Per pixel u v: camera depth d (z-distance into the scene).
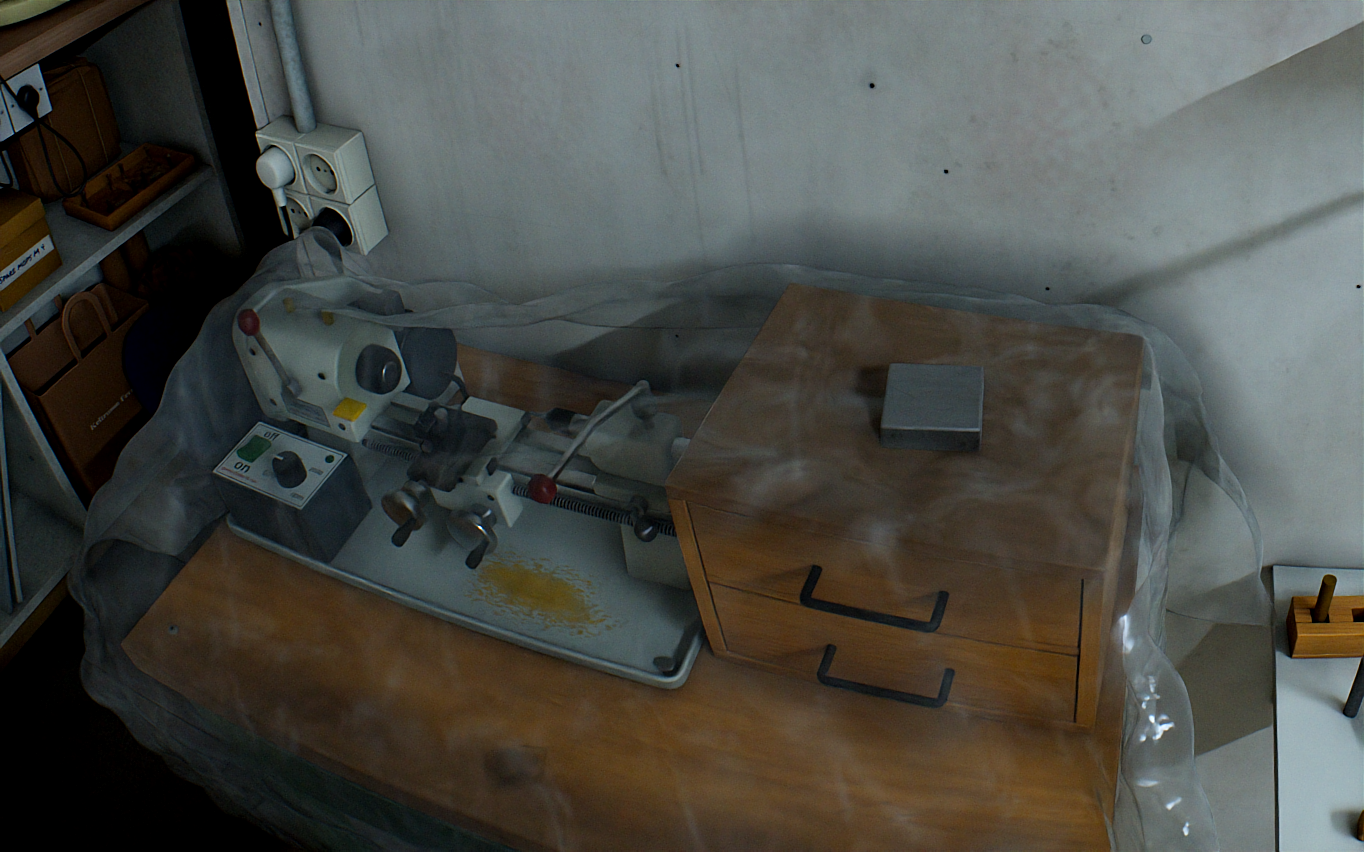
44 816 0.810
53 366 1.279
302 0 0.789
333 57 0.808
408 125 0.827
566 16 0.777
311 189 0.812
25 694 0.973
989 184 0.807
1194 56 0.761
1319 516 0.918
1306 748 0.754
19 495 1.174
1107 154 0.792
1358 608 0.857
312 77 0.817
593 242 0.854
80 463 1.202
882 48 0.771
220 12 1.769
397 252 0.881
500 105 0.811
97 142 1.467
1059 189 0.805
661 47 0.782
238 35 0.807
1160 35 0.756
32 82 1.142
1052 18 0.756
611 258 0.859
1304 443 0.885
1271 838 1.153
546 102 0.807
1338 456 0.889
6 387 1.057
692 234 0.843
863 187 0.815
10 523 1.014
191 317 1.397
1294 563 0.943
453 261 0.878
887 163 0.806
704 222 0.837
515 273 0.875
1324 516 0.917
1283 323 0.839
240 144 1.886
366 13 0.789
